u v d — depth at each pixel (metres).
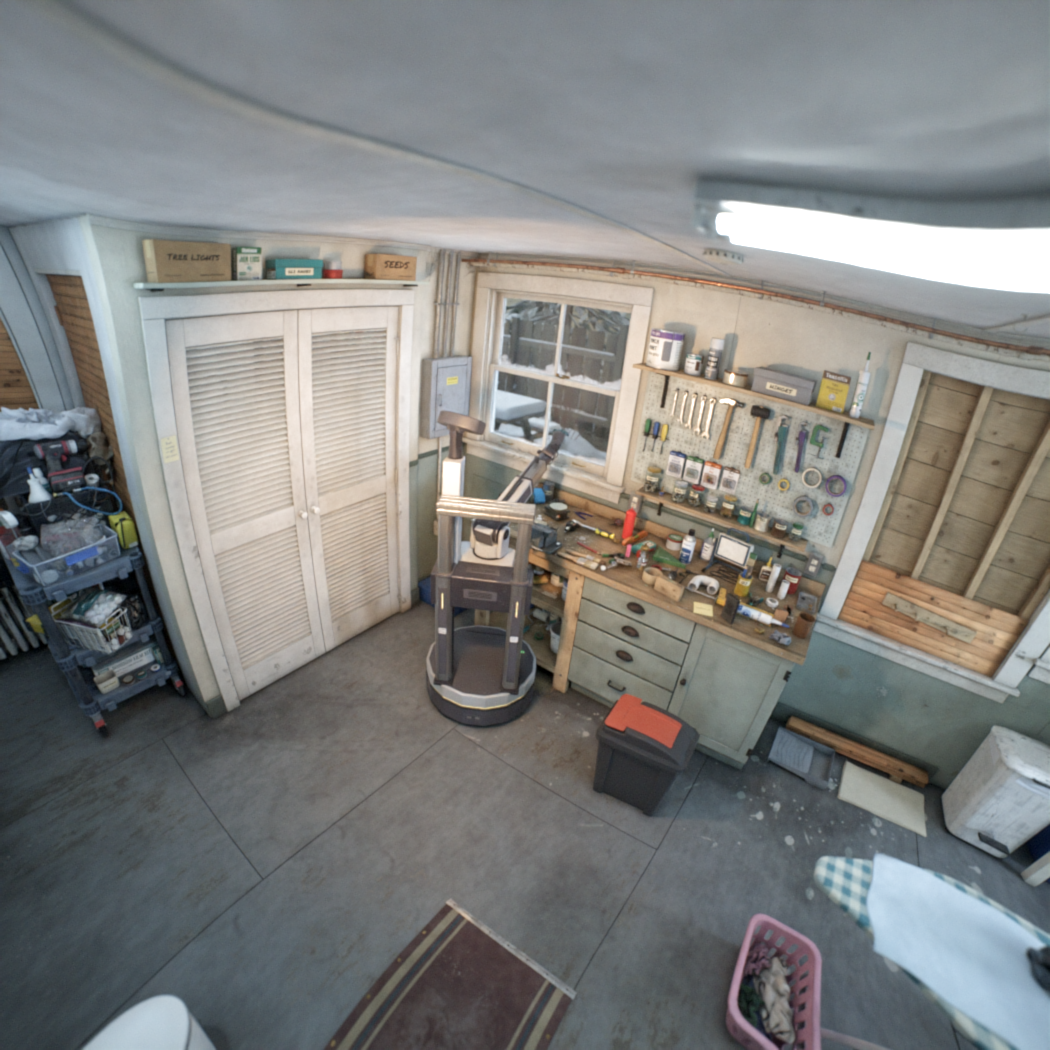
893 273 1.077
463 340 3.223
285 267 1.871
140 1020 1.025
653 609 2.417
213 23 0.345
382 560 3.174
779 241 0.724
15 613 2.303
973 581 2.026
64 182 0.952
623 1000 1.442
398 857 1.870
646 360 2.665
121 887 1.544
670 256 1.911
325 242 2.083
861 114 0.368
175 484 1.860
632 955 1.584
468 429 2.124
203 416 1.908
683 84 0.374
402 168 0.796
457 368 3.135
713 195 0.682
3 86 0.541
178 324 1.668
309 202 1.140
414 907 1.677
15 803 1.758
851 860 1.161
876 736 2.499
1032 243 0.497
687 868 1.945
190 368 1.786
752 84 0.353
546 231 1.641
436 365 2.978
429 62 0.377
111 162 0.753
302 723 2.450
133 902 1.510
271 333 2.043
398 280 2.393
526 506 2.218
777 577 2.593
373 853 1.865
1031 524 1.850
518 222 1.472
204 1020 1.286
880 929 0.999
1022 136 0.373
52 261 1.743
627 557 2.664
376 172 0.826
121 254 1.418
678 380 2.579
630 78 0.378
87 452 2.060
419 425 3.160
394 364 2.734
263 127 0.552
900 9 0.260
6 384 2.136
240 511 2.216
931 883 1.103
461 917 1.665
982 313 1.331
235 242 1.732
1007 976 0.954
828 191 0.592
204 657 2.221
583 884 1.857
